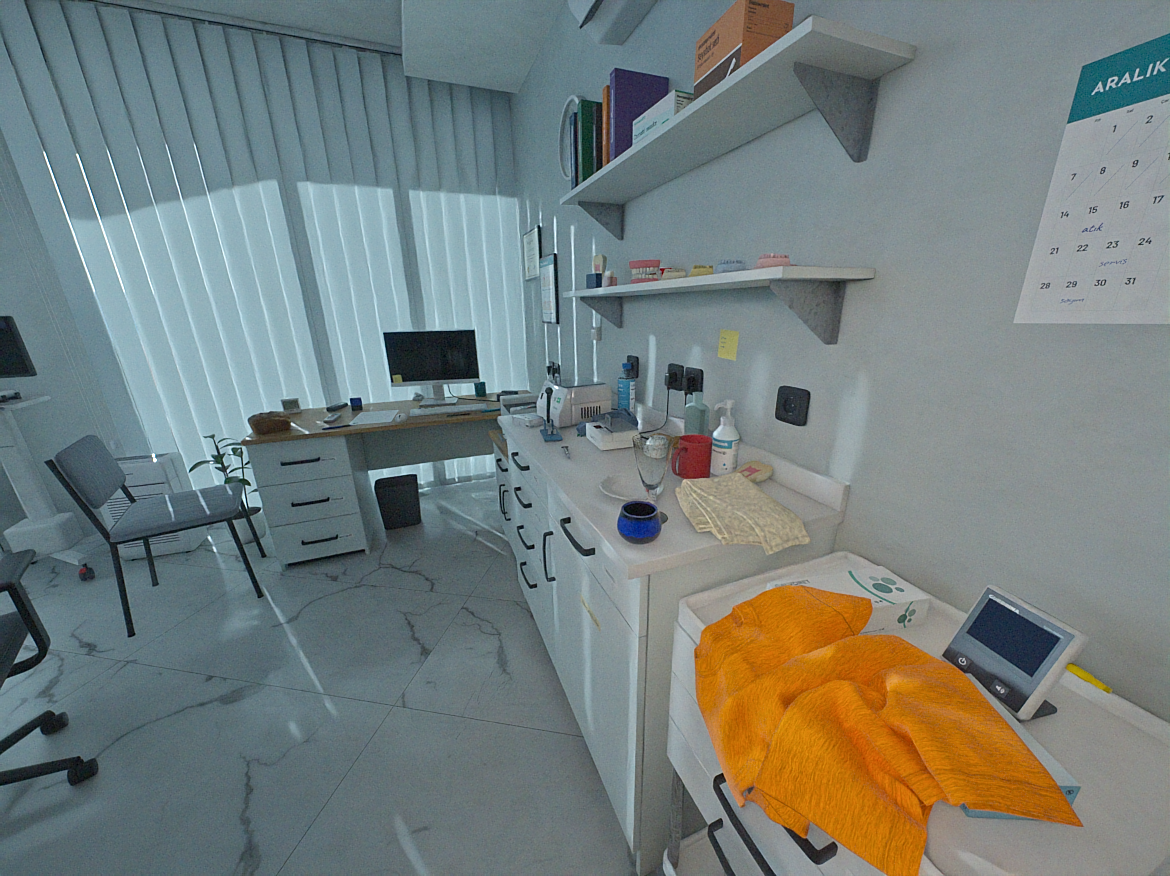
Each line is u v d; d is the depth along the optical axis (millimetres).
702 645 645
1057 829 408
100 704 1508
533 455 1259
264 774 1269
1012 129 579
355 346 2787
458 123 2653
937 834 406
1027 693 494
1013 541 639
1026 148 569
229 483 2230
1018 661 508
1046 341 576
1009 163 587
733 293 1111
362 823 1143
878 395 797
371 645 1752
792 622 612
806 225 888
